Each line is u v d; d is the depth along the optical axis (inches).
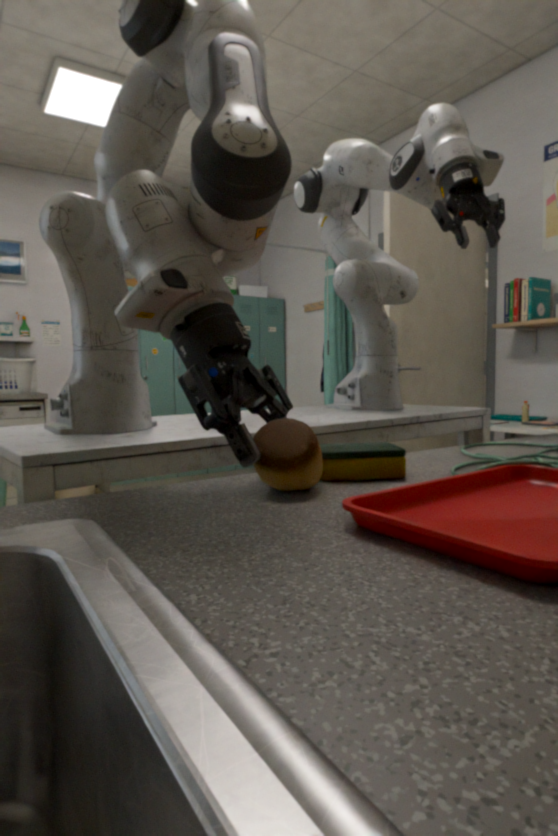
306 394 195.29
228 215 20.28
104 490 178.29
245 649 8.34
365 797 5.24
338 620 9.27
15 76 117.62
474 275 123.62
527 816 5.13
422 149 40.47
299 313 196.20
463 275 120.84
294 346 200.33
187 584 10.98
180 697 6.96
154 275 18.30
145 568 11.93
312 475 19.11
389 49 109.86
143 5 27.15
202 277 20.19
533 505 16.73
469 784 5.54
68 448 26.72
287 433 19.27
